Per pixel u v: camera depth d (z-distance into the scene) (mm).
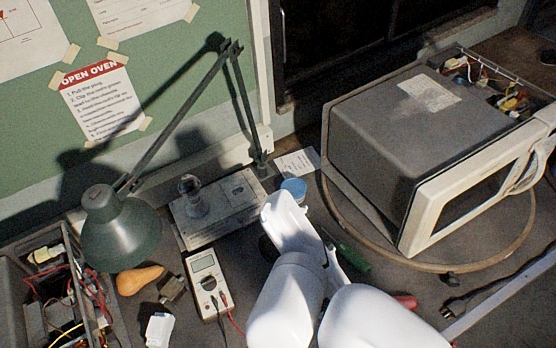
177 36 904
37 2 726
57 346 774
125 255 687
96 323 816
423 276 952
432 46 1431
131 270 999
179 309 973
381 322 367
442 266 919
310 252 544
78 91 872
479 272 939
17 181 941
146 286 1026
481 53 1515
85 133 946
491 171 812
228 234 1100
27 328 749
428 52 1442
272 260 1019
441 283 934
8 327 714
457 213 916
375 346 355
